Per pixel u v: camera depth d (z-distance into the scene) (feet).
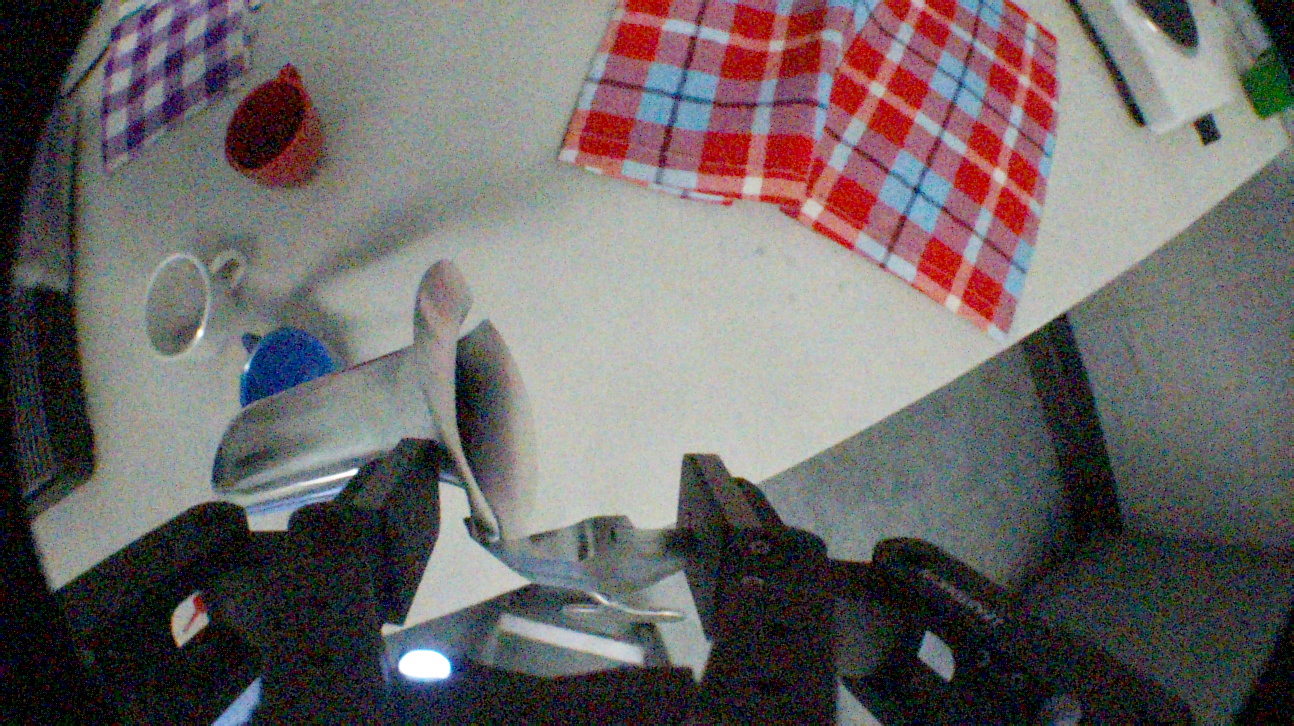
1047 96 1.240
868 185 1.126
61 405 0.742
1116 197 1.253
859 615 0.260
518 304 1.025
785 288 1.091
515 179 1.048
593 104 1.071
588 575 0.339
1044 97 1.238
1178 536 3.357
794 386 1.073
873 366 1.097
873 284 1.116
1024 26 1.265
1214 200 1.353
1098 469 4.257
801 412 1.069
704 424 1.044
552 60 1.083
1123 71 1.245
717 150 1.072
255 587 0.215
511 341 1.017
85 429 0.815
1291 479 2.124
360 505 0.274
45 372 0.705
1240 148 1.445
